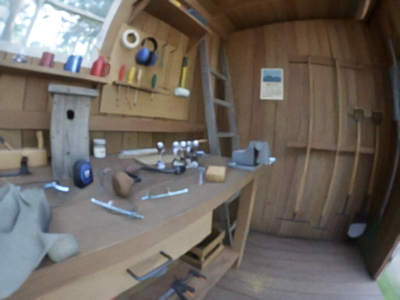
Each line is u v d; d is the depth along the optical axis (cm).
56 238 7.4
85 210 20.2
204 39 123.4
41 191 13.0
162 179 50.2
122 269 16.8
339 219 109.5
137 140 89.3
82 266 9.4
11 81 19.2
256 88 153.3
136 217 24.9
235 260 89.8
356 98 108.1
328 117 122.5
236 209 160.0
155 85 91.2
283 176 140.4
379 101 94.6
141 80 85.4
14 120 21.2
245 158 77.8
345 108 114.3
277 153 143.7
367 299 29.1
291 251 107.4
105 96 65.4
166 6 72.5
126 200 30.5
